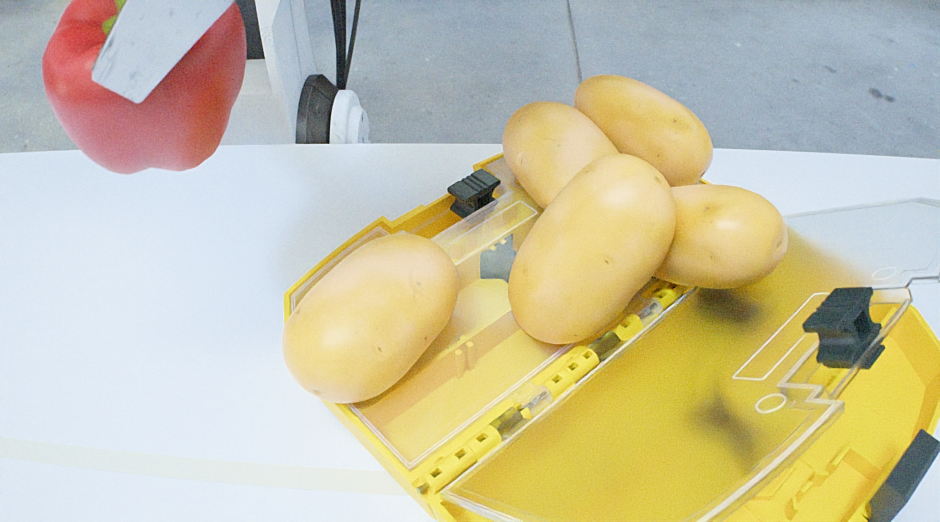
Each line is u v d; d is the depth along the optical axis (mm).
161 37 241
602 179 350
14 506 364
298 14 656
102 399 415
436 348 435
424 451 387
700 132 453
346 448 391
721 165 555
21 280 487
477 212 482
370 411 381
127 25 234
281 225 519
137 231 519
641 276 356
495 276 471
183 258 498
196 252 502
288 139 653
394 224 472
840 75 2024
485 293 465
